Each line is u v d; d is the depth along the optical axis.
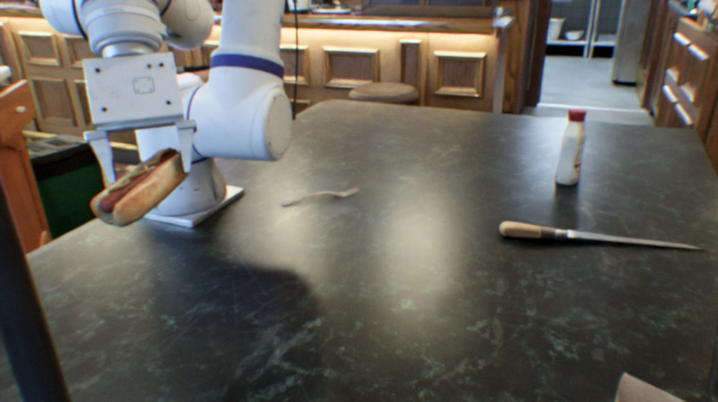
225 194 1.302
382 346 0.824
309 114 2.028
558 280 0.980
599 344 0.821
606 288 0.955
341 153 1.625
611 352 0.804
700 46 2.611
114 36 0.721
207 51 3.269
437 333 0.850
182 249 1.109
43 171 2.626
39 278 1.020
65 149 2.696
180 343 0.840
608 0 7.390
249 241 1.135
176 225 1.209
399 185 1.393
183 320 0.893
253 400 0.730
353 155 1.607
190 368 0.789
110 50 0.730
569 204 1.271
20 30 3.756
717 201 1.271
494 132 1.785
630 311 0.894
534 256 1.058
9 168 2.193
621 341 0.826
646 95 4.871
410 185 1.392
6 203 0.223
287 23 2.882
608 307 0.905
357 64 2.948
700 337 0.832
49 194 2.678
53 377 0.255
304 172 1.489
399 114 2.006
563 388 0.740
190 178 1.218
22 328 0.238
